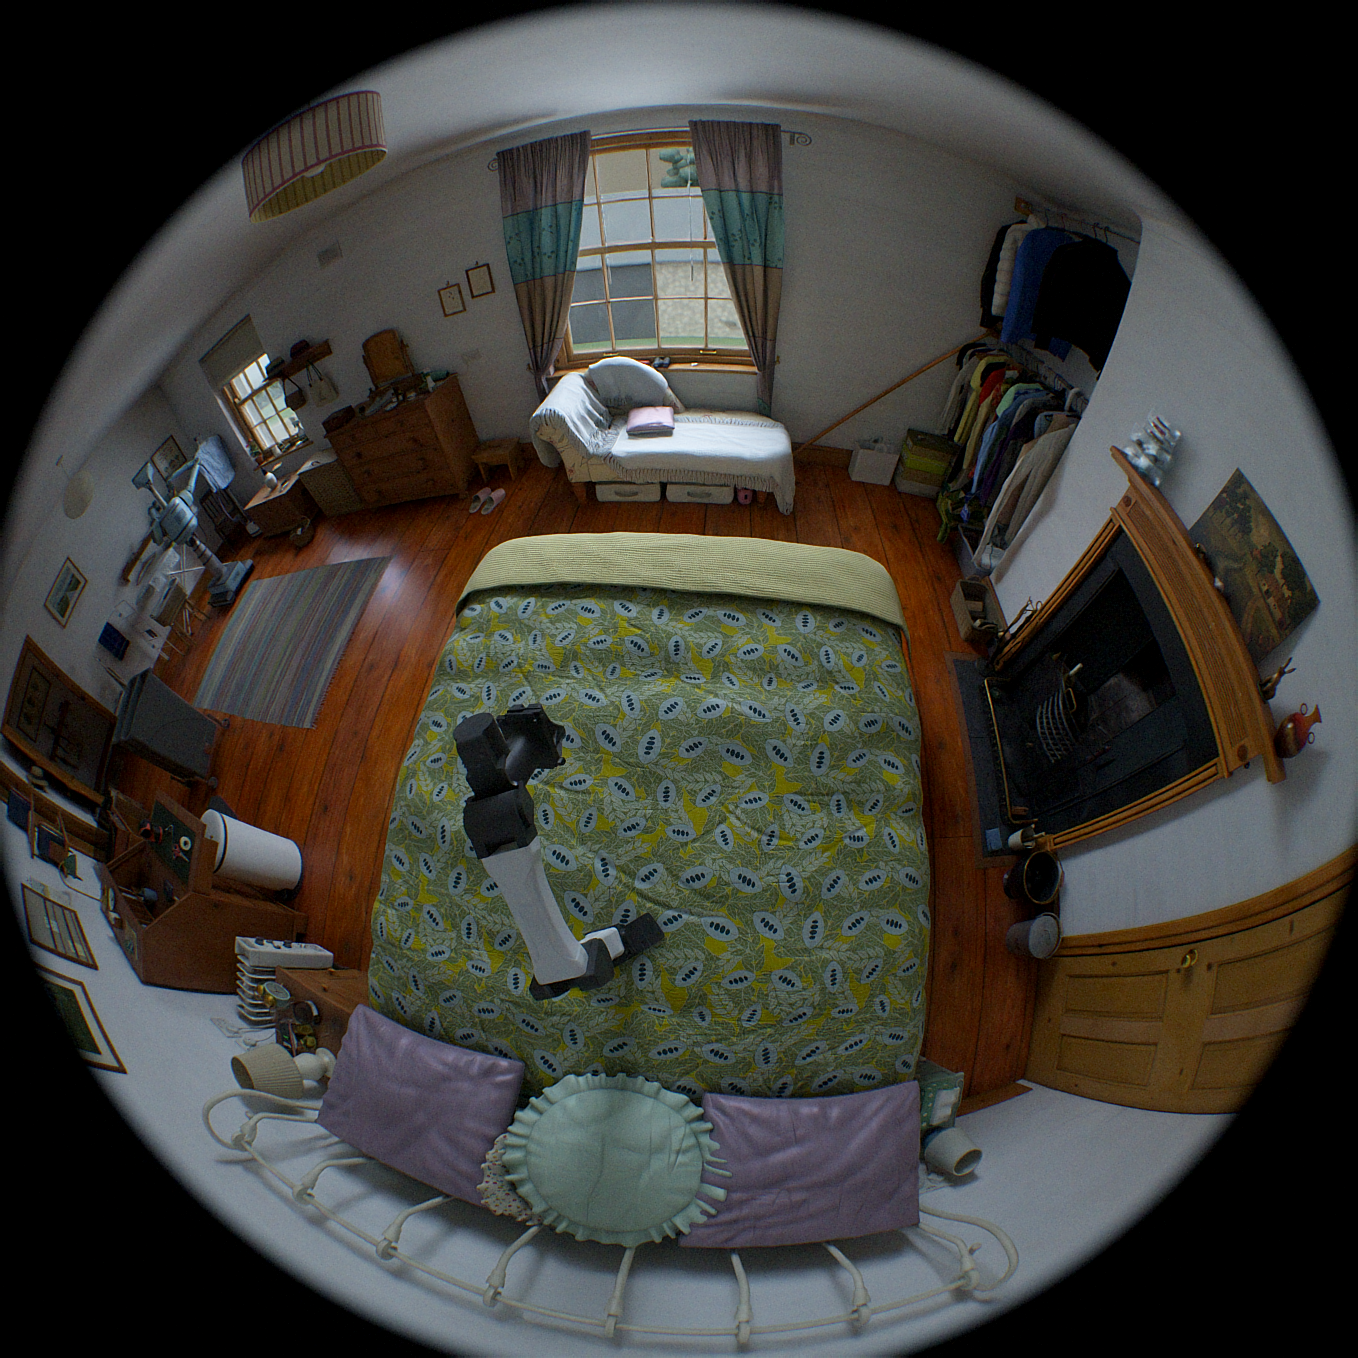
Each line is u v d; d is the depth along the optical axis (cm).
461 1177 41.5
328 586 255.7
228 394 184.3
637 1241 36.0
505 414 267.7
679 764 107.7
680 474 237.8
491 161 85.9
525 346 218.3
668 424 231.2
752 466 225.9
